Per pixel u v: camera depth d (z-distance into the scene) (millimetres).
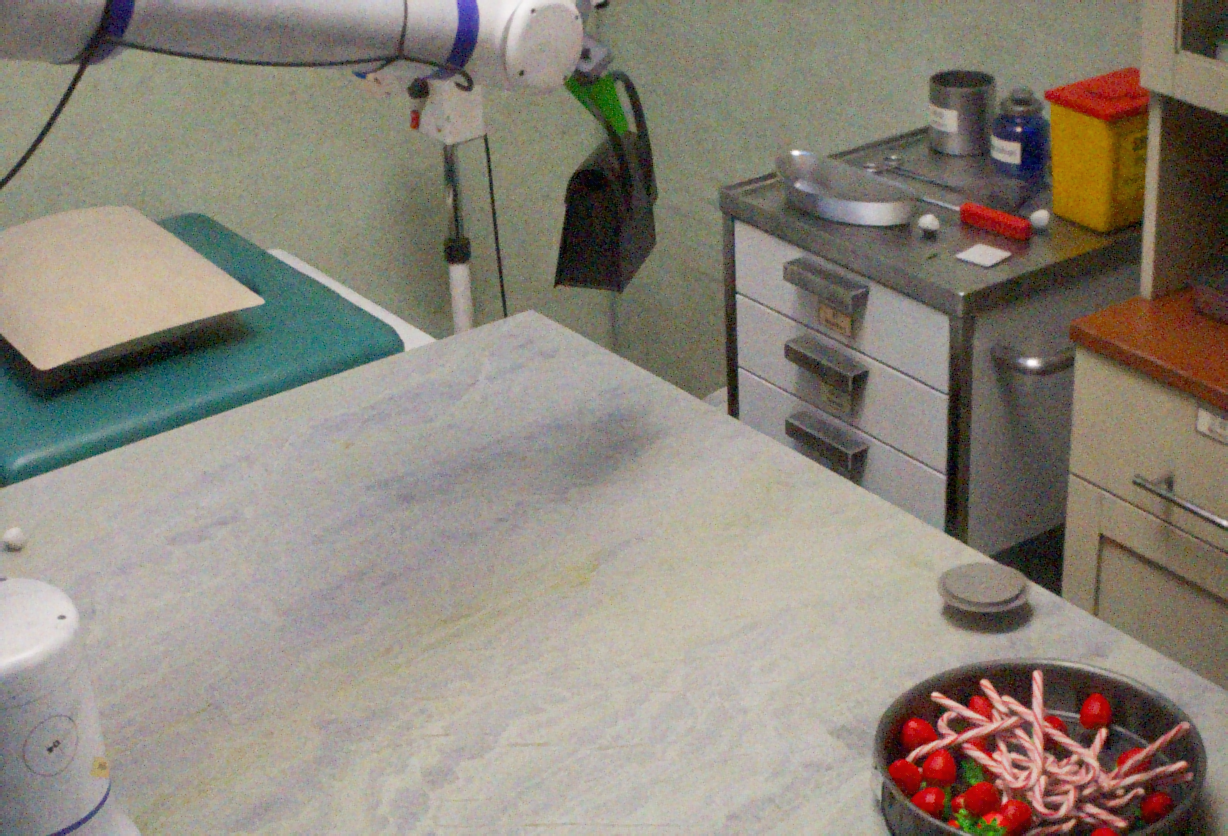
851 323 2812
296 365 3045
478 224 3941
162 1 1757
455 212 3512
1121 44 2873
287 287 3263
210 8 1790
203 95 3551
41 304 3020
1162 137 2491
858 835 2016
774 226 2874
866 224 2831
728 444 2686
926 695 2099
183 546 2568
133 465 2753
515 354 2947
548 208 4010
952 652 2262
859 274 2768
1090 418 2588
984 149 3036
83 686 1878
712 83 3680
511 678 2282
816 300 2860
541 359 2928
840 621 2329
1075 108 2720
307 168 3709
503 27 2008
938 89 3008
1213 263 2569
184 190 3601
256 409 2862
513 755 2165
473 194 3910
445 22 1963
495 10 2005
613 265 2401
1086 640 2262
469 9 1982
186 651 2371
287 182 3699
